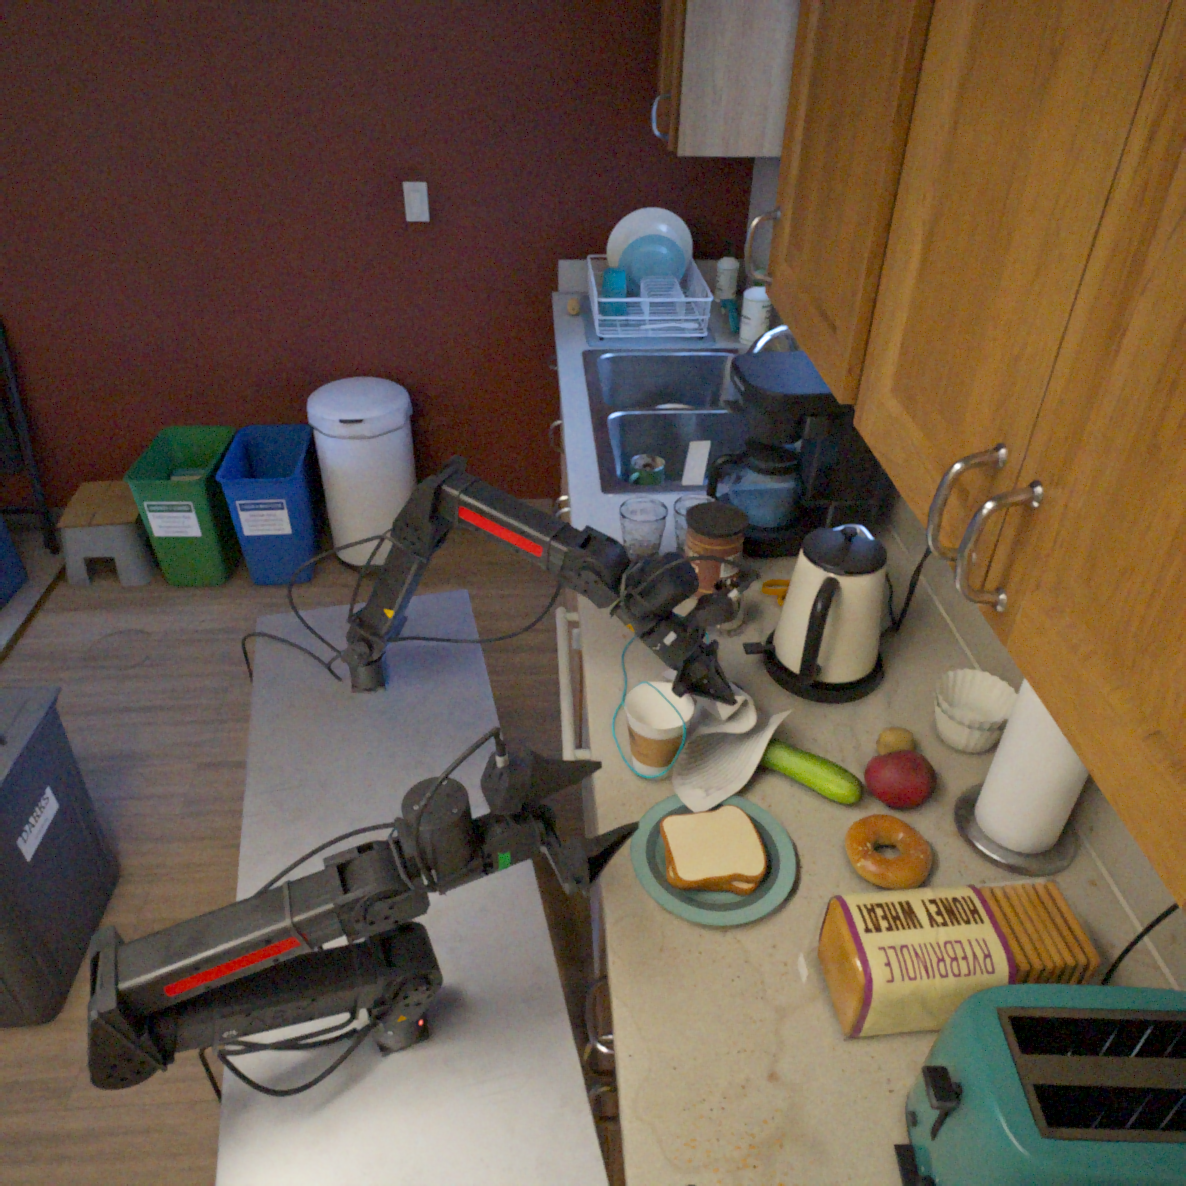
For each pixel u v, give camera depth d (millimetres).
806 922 1054
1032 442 676
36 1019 1853
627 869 1109
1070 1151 681
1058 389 641
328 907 831
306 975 897
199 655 2831
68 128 2662
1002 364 730
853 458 1565
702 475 2011
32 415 3159
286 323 3035
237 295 2971
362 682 1442
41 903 1816
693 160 2828
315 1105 945
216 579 3109
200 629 2936
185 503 2916
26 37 2528
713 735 1296
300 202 2821
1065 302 630
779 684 1382
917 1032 950
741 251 2999
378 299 3009
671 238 2695
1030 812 1084
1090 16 602
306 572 3132
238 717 2612
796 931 1044
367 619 1362
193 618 2982
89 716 2605
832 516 1630
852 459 1566
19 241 2831
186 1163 1669
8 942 1714
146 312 2983
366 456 2953
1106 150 581
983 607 757
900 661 1438
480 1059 986
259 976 884
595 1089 1143
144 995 787
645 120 2754
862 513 1635
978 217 751
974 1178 724
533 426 3311
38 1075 1791
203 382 3132
